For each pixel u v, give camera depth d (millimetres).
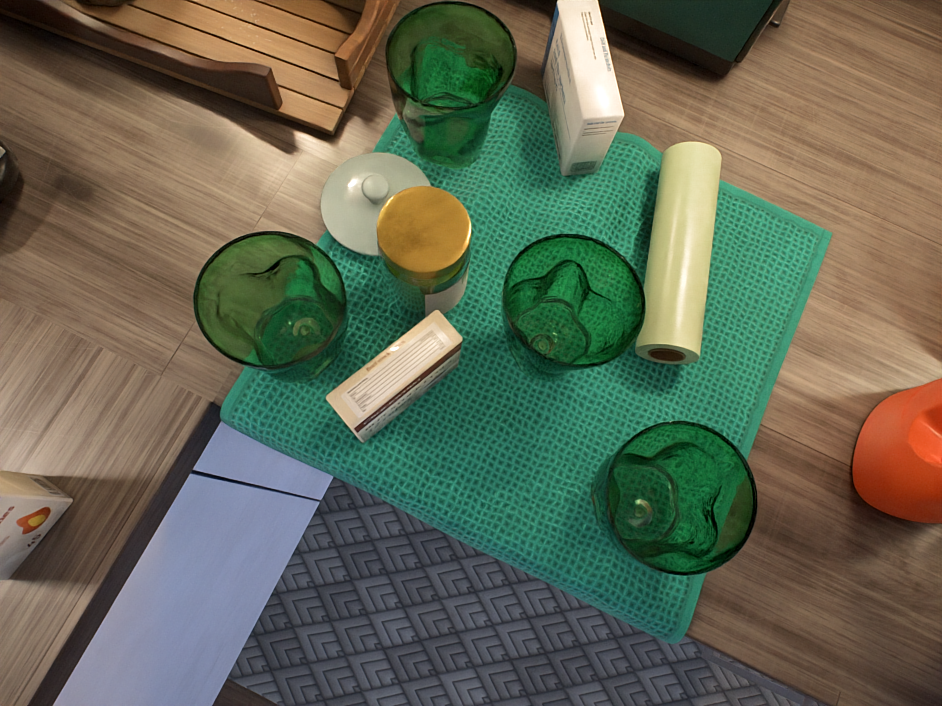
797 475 466
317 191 500
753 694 1270
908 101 556
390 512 1315
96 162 494
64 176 490
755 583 445
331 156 508
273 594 1260
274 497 839
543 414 463
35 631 410
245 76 472
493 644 1265
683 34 519
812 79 555
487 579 1295
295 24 524
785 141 538
